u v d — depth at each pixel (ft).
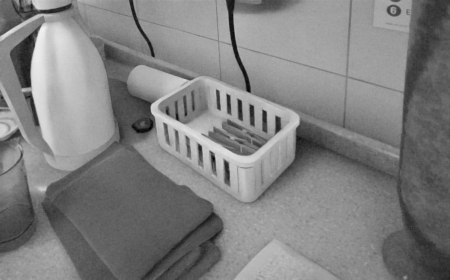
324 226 1.165
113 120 1.624
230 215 1.236
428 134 0.825
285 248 1.092
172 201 1.220
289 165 1.422
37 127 1.817
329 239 1.122
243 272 1.037
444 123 0.791
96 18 2.800
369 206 1.217
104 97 1.532
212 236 1.138
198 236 1.118
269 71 1.779
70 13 1.441
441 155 0.815
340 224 1.166
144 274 0.997
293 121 1.369
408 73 0.855
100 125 1.521
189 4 2.038
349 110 1.541
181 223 1.125
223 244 1.140
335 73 1.537
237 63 1.911
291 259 1.059
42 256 1.161
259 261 1.062
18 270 1.124
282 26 1.654
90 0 2.786
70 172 1.500
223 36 1.926
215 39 1.974
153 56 2.318
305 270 1.026
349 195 1.265
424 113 0.823
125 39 2.598
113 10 2.600
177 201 1.221
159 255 1.038
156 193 1.256
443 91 0.775
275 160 1.324
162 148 1.583
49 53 1.412
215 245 1.140
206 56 2.061
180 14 2.114
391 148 1.323
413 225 0.930
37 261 1.146
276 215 1.219
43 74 1.416
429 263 0.939
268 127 1.526
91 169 1.417
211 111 1.774
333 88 1.564
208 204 1.199
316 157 1.448
